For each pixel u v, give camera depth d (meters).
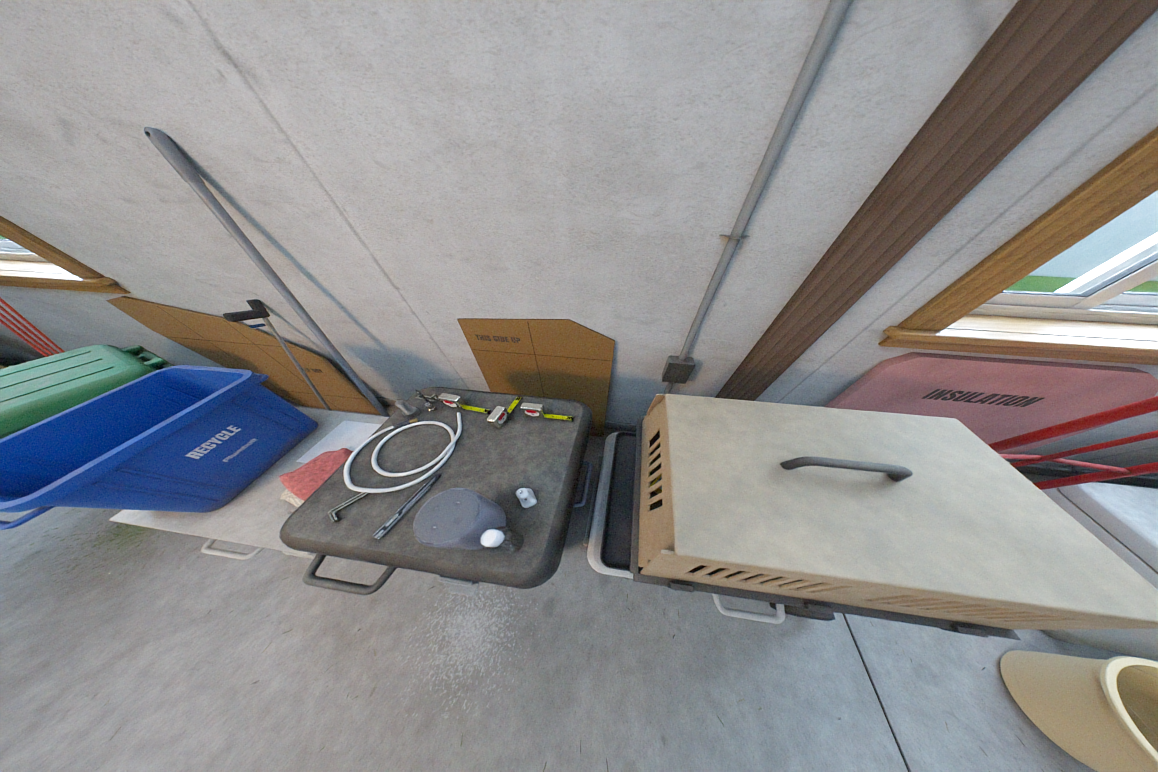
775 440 0.443
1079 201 0.400
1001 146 0.351
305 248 0.671
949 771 0.588
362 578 0.852
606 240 0.556
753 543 0.324
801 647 0.736
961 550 0.319
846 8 0.293
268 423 0.690
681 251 0.555
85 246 0.764
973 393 0.741
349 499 0.479
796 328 0.637
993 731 0.630
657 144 0.420
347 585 0.410
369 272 0.708
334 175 0.519
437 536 0.320
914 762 0.597
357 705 0.655
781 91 0.359
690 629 0.763
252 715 0.643
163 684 0.680
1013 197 0.417
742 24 0.319
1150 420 0.791
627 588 0.835
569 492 0.503
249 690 0.673
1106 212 0.406
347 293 0.784
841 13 0.294
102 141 0.522
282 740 0.615
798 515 0.350
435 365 1.055
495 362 0.940
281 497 0.635
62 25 0.395
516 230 0.563
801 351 0.696
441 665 0.707
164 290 0.884
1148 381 0.641
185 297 0.900
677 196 0.474
